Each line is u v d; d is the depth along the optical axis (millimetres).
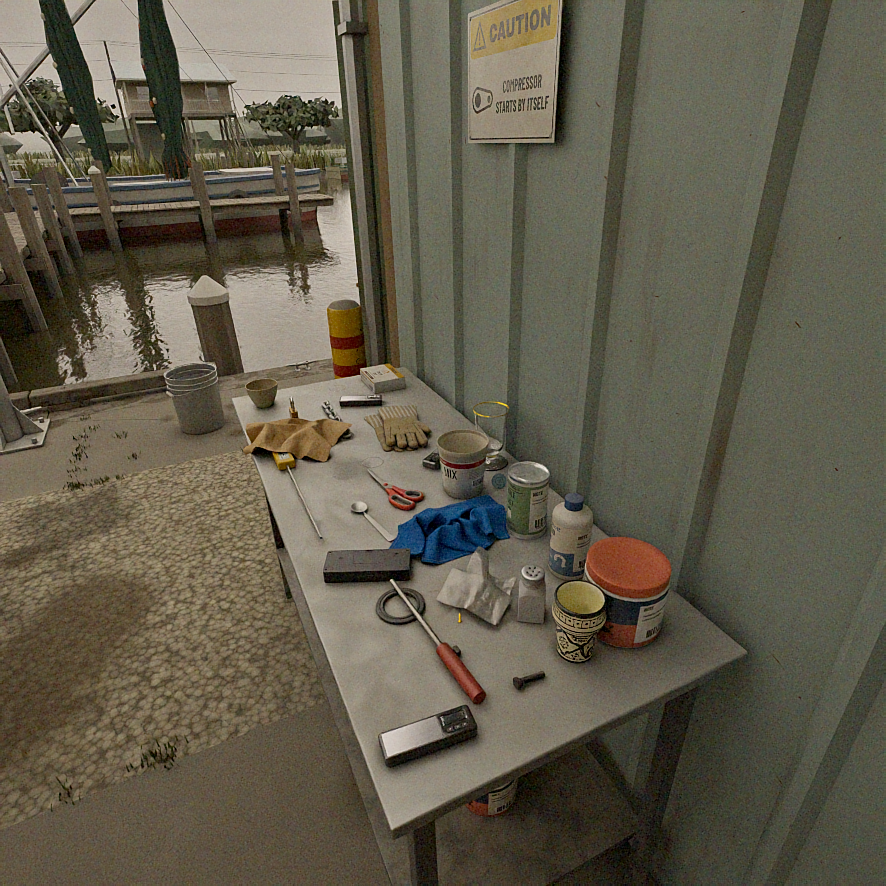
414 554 1145
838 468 752
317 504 1337
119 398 4088
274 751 1693
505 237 1355
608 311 1084
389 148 1865
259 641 2068
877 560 731
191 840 1482
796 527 826
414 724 806
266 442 1528
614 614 914
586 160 1051
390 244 2047
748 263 781
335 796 1573
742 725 1008
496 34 1173
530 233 1260
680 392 969
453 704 857
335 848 1457
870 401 697
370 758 785
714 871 1168
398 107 1733
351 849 1454
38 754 1702
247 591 2299
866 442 712
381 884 1385
